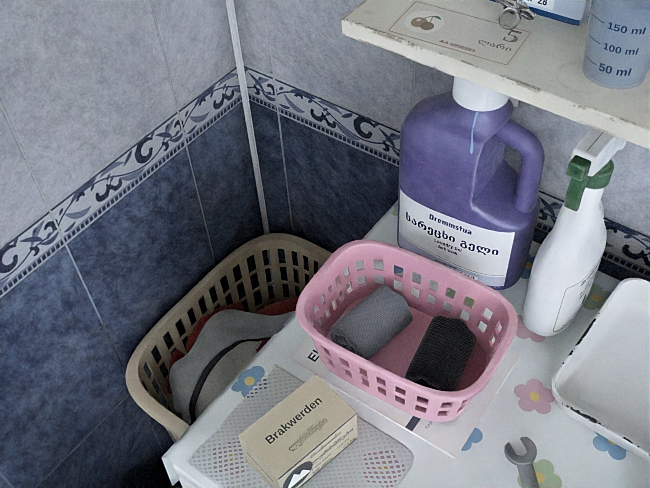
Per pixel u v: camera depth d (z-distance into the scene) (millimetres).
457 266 877
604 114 604
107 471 1412
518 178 787
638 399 783
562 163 938
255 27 1132
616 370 808
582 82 632
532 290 802
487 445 761
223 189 1328
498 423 777
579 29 683
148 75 1057
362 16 715
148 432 1474
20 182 953
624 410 776
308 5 1033
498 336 781
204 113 1194
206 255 1374
